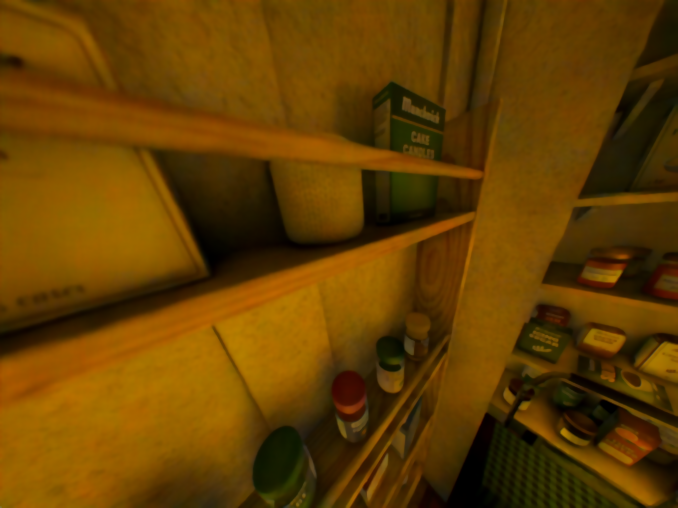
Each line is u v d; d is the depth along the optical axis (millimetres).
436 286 296
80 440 100
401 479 353
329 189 84
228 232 113
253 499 178
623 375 517
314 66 133
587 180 567
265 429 190
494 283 366
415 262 342
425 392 413
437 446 722
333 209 89
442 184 236
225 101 97
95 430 103
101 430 104
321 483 183
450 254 259
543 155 261
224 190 107
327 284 199
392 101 122
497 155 299
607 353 601
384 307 302
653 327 561
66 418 94
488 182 320
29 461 89
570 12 209
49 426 91
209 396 142
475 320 423
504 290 356
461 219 186
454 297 277
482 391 472
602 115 215
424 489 869
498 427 632
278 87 113
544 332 607
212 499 167
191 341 124
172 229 53
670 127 401
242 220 117
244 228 119
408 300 365
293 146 55
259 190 119
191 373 129
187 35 83
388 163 87
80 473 103
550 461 540
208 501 165
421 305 335
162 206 50
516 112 267
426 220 174
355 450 205
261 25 99
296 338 173
